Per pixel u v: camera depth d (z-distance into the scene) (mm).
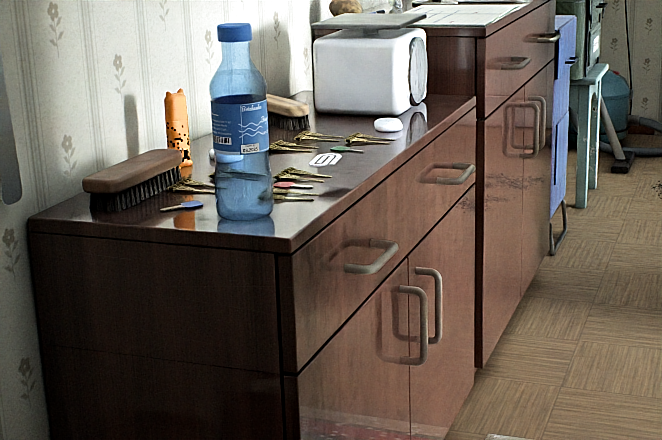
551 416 2112
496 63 2048
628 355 2375
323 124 1710
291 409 1204
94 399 1296
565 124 3073
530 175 2486
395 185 1486
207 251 1182
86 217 1245
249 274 1172
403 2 2438
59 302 1273
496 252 2179
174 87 1577
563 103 3047
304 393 1213
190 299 1207
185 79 1606
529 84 2390
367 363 1425
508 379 2277
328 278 1260
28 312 1283
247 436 1233
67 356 1292
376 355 1460
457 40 1965
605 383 2244
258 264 1164
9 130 1188
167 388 1254
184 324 1220
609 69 4264
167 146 1446
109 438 1305
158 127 1541
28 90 1253
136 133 1486
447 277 1806
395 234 1503
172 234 1191
